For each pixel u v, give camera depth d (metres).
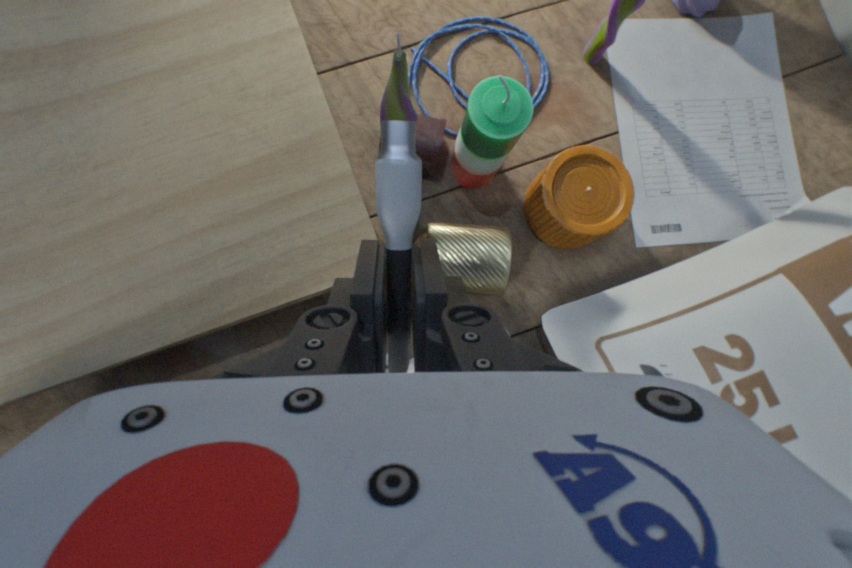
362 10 0.539
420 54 0.526
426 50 0.536
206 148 0.424
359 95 0.525
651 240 0.518
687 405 0.060
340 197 0.424
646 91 0.543
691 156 0.534
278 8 0.447
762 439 0.055
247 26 0.443
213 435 0.054
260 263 0.412
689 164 0.533
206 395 0.063
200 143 0.424
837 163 0.544
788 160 0.541
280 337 0.483
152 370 0.472
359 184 0.510
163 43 0.436
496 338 0.090
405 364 0.156
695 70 0.550
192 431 0.055
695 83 0.548
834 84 0.558
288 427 0.055
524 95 0.391
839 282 0.403
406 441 0.052
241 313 0.405
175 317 0.402
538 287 0.505
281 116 0.432
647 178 0.528
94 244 0.407
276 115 0.432
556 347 0.450
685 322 0.402
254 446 0.051
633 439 0.054
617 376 0.068
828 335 0.388
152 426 0.055
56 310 0.397
